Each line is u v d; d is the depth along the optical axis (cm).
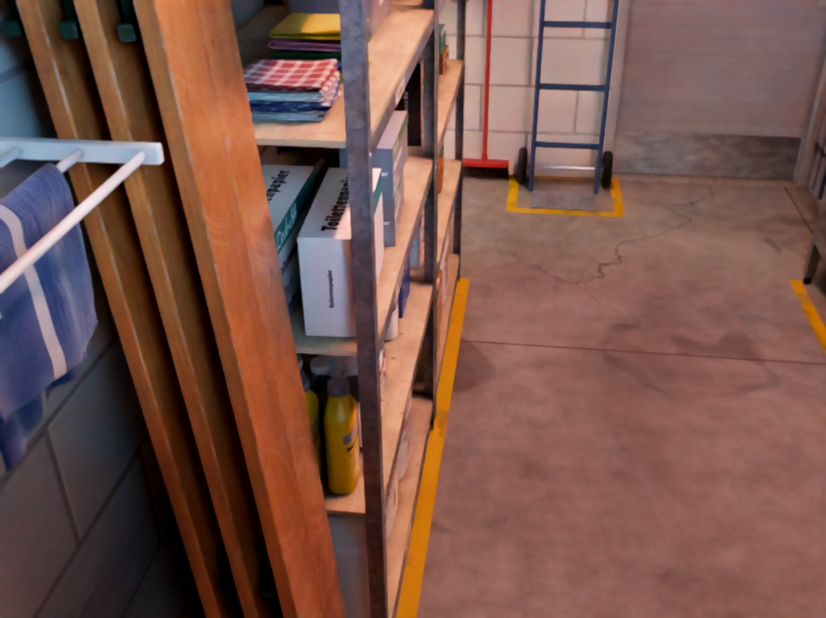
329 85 146.9
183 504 142.9
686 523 249.8
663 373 314.0
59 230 85.3
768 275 376.4
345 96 132.2
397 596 216.4
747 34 430.7
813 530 247.0
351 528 195.4
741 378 310.9
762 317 346.6
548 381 310.4
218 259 117.9
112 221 119.5
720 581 231.4
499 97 454.8
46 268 94.6
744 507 255.2
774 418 291.0
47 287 95.3
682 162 468.5
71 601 142.2
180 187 111.6
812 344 329.5
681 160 468.0
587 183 466.1
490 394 304.0
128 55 108.8
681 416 292.4
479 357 323.9
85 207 90.1
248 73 148.1
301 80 144.9
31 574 129.4
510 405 298.5
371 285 149.1
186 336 125.4
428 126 236.7
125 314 124.3
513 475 268.0
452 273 355.5
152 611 175.9
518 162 453.4
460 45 324.9
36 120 123.7
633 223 422.7
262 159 231.6
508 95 453.7
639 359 321.9
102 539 151.9
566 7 427.3
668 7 429.0
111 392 152.0
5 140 105.4
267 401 137.6
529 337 335.5
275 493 141.1
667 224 421.4
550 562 237.7
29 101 121.7
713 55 437.9
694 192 454.4
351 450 177.2
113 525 155.9
